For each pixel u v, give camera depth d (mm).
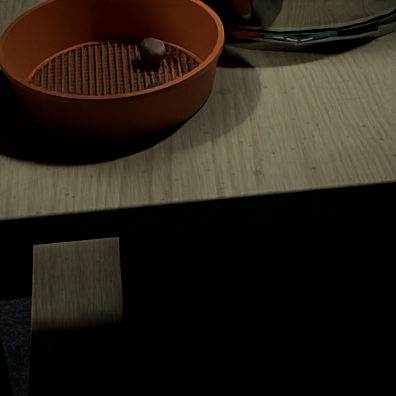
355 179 902
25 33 1035
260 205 901
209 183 908
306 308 1463
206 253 1547
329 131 955
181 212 898
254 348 1410
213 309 1535
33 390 1442
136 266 1611
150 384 1435
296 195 898
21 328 1850
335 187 898
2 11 1147
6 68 964
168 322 1520
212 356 1397
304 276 1518
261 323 1510
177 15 1057
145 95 924
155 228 905
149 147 951
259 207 902
